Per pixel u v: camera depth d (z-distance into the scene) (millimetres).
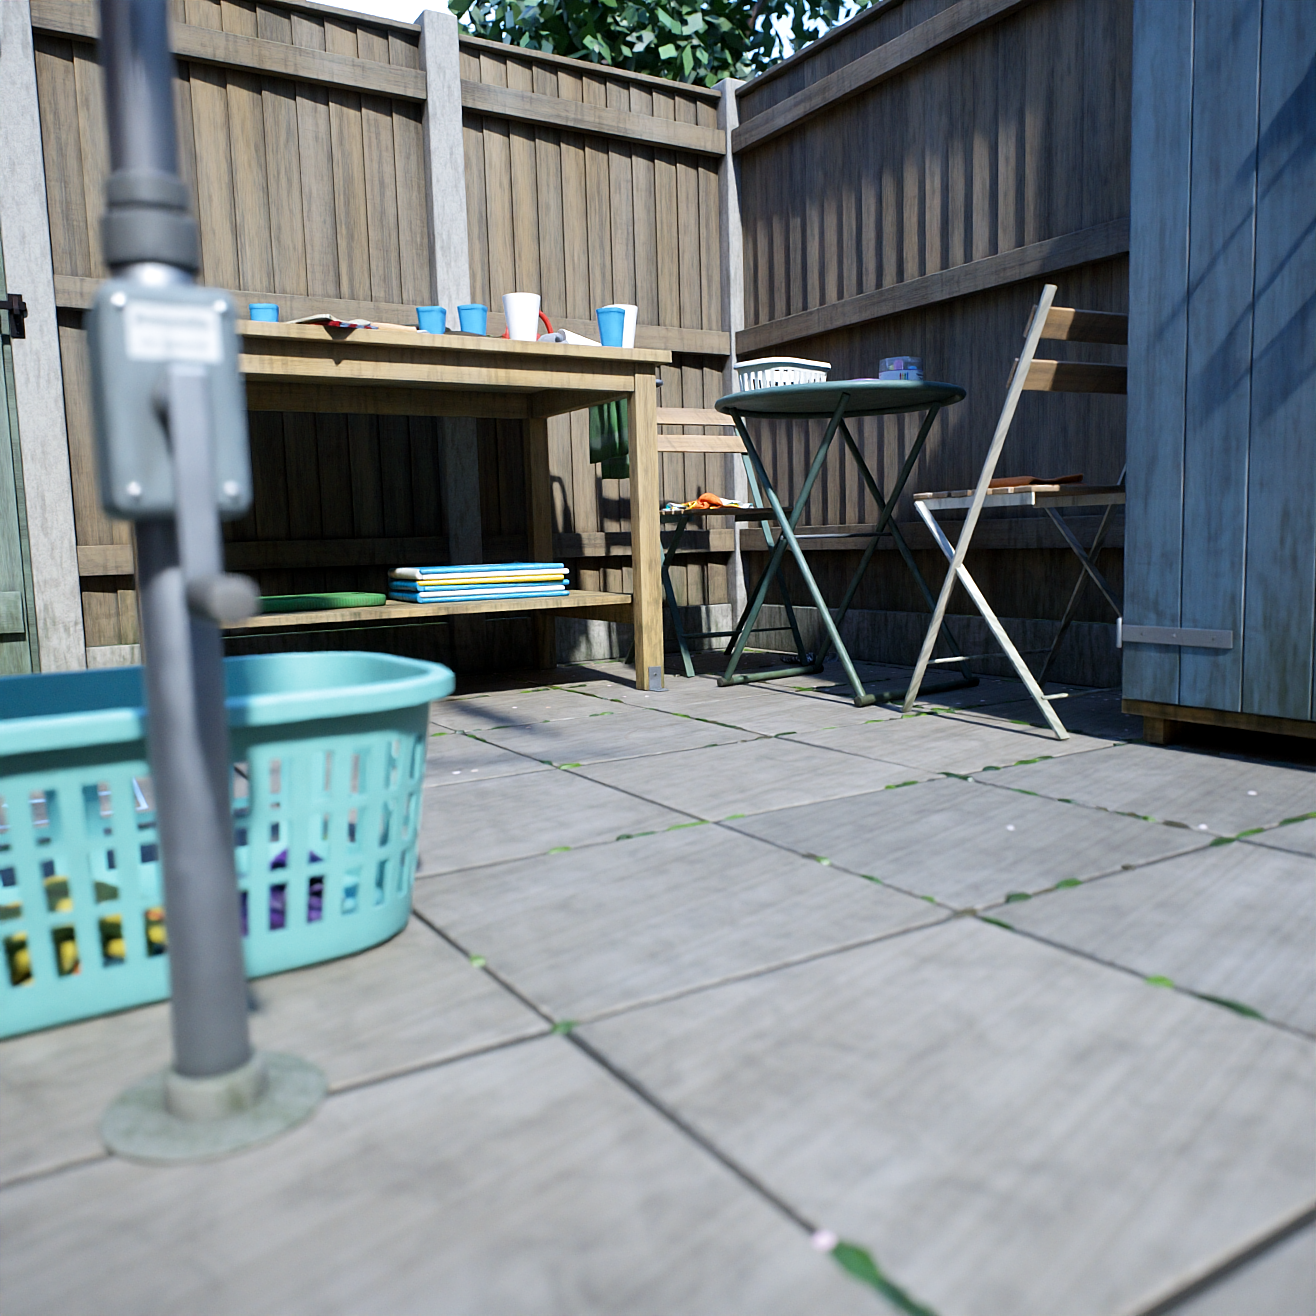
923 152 2998
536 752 2045
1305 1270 577
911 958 1010
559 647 3498
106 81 689
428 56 3102
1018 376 2014
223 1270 601
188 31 2795
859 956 1018
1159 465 1865
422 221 3190
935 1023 875
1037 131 2679
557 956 1039
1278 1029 848
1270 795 1569
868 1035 858
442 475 3258
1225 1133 706
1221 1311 549
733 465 3755
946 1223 622
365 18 3034
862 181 3193
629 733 2214
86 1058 858
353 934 1042
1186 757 1842
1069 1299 558
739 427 2693
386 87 3060
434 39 3107
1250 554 1745
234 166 2911
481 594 2795
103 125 2752
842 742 2053
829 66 3274
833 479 3409
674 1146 711
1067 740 2017
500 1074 814
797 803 1601
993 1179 663
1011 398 2035
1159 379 1852
